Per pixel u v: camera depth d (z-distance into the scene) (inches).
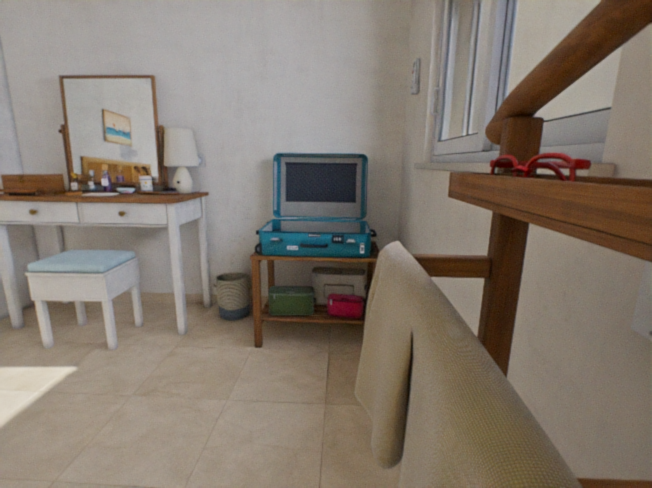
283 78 79.70
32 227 89.98
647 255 5.73
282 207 84.16
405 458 10.32
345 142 82.27
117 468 42.79
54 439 47.06
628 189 6.14
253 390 58.00
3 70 81.08
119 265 70.61
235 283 80.80
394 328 13.91
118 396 55.97
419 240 63.02
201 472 42.46
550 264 23.62
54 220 71.48
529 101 14.97
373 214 85.80
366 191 79.41
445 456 6.68
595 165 18.06
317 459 44.60
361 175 82.83
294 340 74.55
